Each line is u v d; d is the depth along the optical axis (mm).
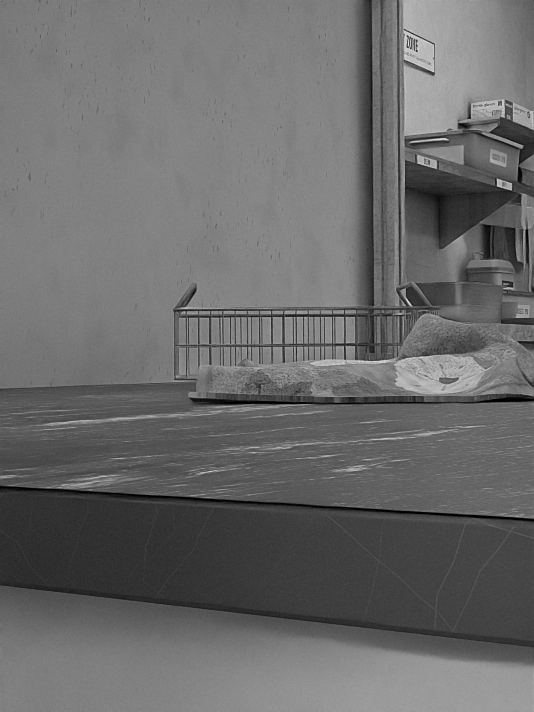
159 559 301
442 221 4201
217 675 304
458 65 4358
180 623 310
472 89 4459
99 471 365
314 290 1976
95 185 1530
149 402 915
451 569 262
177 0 1677
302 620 282
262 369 906
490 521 258
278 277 1864
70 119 1490
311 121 1973
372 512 272
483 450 432
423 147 3800
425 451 430
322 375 898
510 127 4348
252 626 299
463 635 261
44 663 332
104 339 1539
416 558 266
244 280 1797
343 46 2066
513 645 266
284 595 283
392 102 2090
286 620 294
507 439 487
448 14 4290
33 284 1426
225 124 1766
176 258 1670
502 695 267
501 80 4690
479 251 4502
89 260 1522
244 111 1800
